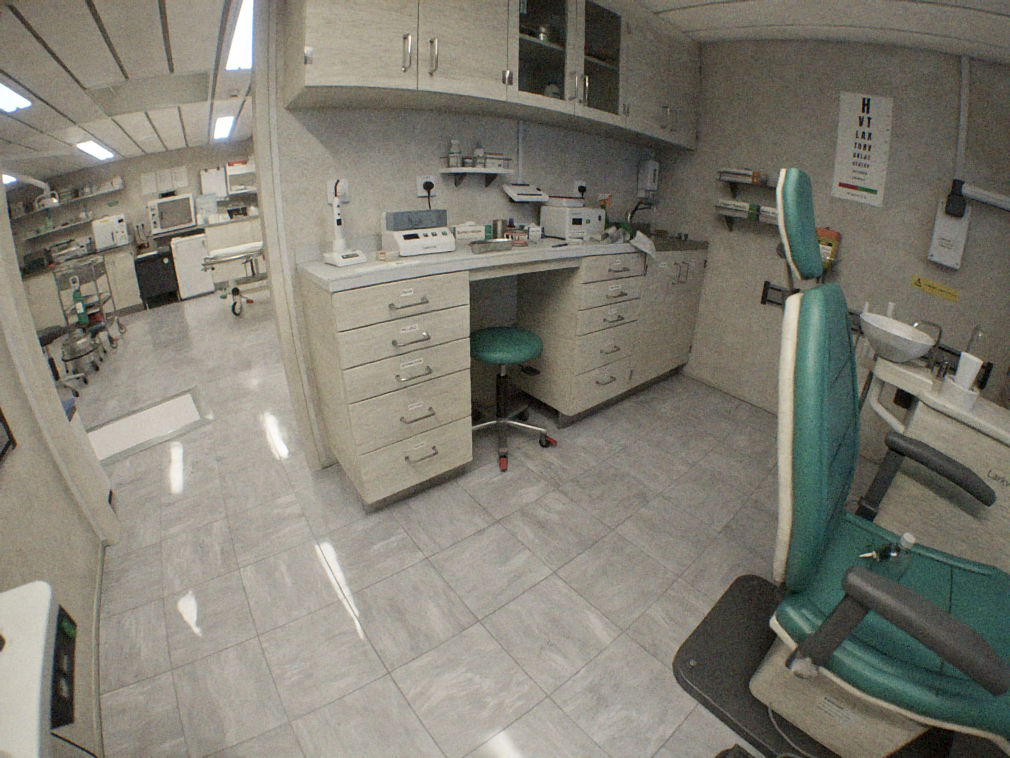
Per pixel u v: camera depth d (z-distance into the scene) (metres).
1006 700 0.275
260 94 1.032
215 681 0.846
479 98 1.244
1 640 0.229
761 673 0.798
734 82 1.754
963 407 0.667
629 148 2.180
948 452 0.714
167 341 3.260
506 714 0.873
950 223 1.107
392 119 1.357
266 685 0.872
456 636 1.079
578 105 1.480
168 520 1.362
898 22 0.830
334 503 1.552
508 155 1.730
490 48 1.161
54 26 0.705
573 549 1.382
